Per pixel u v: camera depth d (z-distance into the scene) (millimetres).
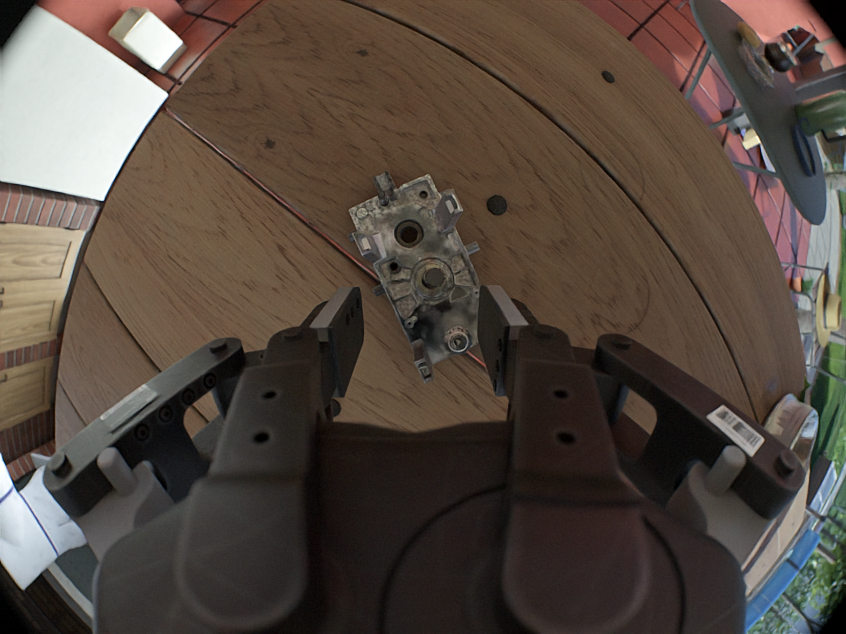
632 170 188
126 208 177
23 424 614
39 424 771
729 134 892
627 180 189
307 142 181
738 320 206
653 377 51
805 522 636
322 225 188
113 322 188
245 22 160
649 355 58
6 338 452
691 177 189
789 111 213
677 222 193
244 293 191
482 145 185
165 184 178
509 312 84
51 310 745
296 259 190
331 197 186
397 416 204
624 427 65
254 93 173
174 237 184
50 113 283
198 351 63
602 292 199
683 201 191
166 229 183
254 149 179
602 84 178
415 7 166
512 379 74
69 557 459
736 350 210
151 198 178
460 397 204
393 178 186
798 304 1026
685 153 186
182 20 732
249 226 186
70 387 193
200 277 188
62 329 887
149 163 174
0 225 275
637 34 824
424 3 166
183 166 177
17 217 356
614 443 60
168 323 191
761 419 225
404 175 186
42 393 787
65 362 190
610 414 65
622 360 57
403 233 191
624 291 199
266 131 178
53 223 572
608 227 193
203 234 185
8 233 333
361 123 180
